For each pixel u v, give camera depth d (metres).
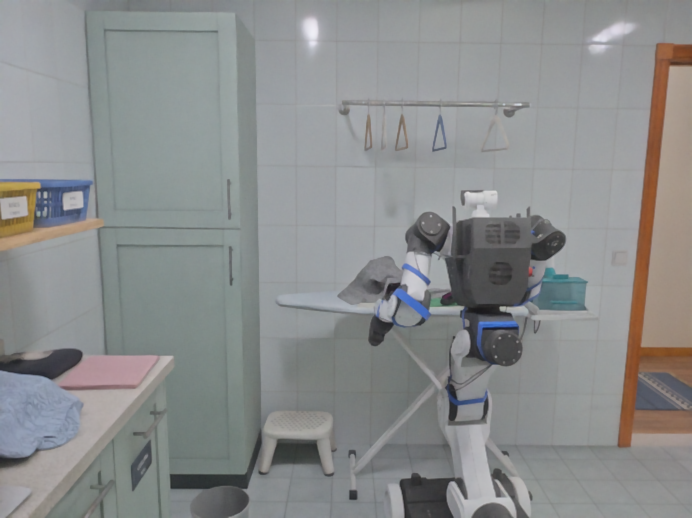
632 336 2.999
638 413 3.546
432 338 3.013
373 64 2.775
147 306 2.467
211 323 2.483
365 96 2.800
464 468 2.125
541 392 3.069
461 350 1.999
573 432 3.110
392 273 2.607
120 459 1.403
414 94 2.800
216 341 2.497
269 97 2.797
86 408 1.356
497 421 3.096
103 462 1.304
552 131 2.836
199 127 2.341
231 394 2.530
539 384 3.062
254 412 2.843
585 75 2.791
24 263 1.859
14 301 1.804
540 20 2.746
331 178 2.867
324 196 2.882
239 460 2.584
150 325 2.482
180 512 2.479
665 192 4.437
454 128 2.830
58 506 1.100
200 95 2.319
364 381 3.051
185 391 2.535
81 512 1.214
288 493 2.633
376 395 3.065
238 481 2.656
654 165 2.850
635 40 2.765
